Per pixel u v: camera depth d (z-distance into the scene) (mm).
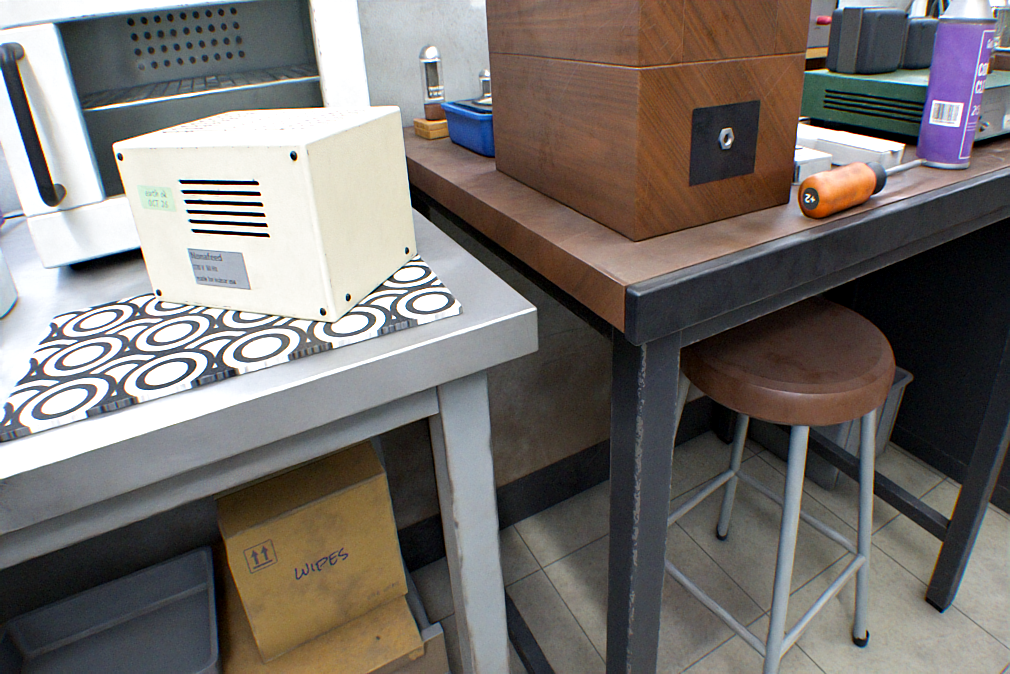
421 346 373
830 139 610
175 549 988
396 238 454
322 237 368
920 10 1248
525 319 405
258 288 398
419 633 824
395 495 1179
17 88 411
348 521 789
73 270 528
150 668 783
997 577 1148
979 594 1119
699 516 1357
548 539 1325
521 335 408
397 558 853
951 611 1094
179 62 705
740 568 1224
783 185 494
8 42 427
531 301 1186
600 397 1371
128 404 326
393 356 365
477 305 414
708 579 1207
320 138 358
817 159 552
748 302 424
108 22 656
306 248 371
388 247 444
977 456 970
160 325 404
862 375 736
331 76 555
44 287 496
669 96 411
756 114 454
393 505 1184
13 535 318
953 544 1041
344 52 553
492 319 395
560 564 1263
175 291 427
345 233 391
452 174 652
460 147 777
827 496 1382
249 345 371
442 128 834
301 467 811
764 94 451
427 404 429
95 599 825
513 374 1224
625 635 556
